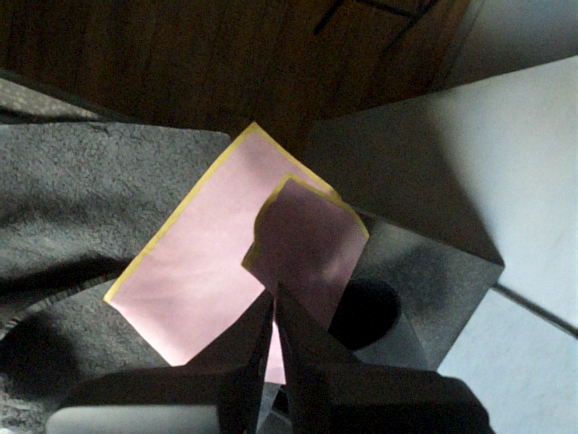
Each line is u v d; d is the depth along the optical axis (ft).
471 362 0.724
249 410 0.234
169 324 0.525
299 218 0.457
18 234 0.426
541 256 0.669
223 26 2.910
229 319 0.565
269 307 0.318
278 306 0.351
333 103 3.364
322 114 3.383
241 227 0.510
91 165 0.458
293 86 3.222
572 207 0.640
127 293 0.491
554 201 0.680
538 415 0.562
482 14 3.036
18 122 0.432
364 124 1.956
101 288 0.508
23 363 0.482
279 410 0.660
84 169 0.458
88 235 0.456
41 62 2.734
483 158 0.919
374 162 1.637
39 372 0.495
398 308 0.506
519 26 2.509
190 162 0.488
